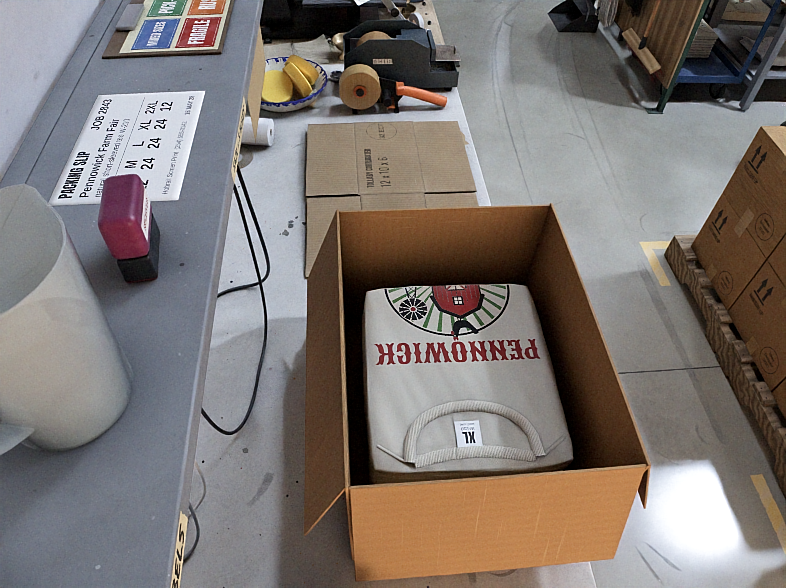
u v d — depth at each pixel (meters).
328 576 0.847
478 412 0.834
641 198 2.804
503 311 0.952
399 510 0.659
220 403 1.028
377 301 0.962
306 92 1.603
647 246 2.589
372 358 0.888
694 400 2.080
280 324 1.144
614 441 0.741
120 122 0.689
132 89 0.738
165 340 0.486
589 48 3.787
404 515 0.664
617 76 3.561
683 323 2.310
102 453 0.420
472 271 1.058
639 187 2.858
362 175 1.415
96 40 0.823
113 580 0.364
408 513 0.663
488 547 0.709
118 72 0.765
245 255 1.261
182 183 0.618
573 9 4.100
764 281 1.977
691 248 2.414
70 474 0.408
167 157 0.646
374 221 0.943
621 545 1.744
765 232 1.961
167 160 0.643
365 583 0.842
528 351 0.903
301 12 2.231
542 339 0.919
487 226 0.971
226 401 1.031
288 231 1.312
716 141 3.144
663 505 1.827
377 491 0.639
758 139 1.968
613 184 2.867
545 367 0.885
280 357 1.094
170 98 0.724
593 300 2.376
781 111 3.381
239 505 0.912
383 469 0.775
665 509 1.818
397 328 0.924
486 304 0.961
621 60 3.698
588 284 2.432
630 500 0.686
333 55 2.073
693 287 2.337
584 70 3.593
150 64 0.779
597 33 3.936
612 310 2.344
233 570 0.848
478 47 3.740
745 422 2.025
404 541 0.689
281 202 1.375
